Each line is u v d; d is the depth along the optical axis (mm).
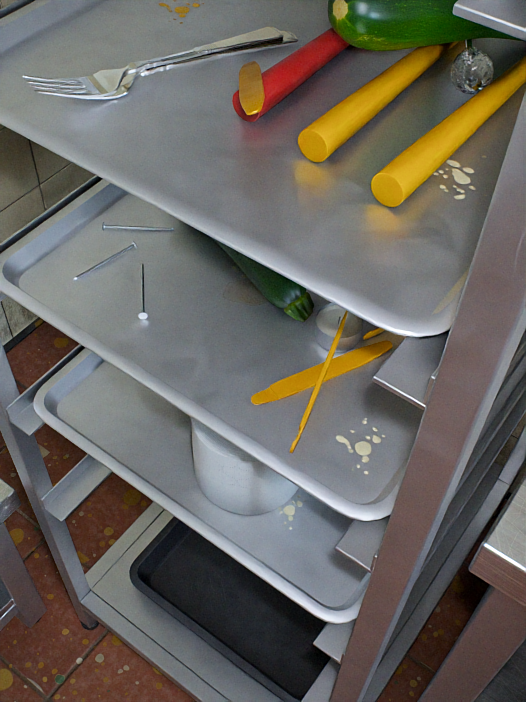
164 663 1145
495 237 287
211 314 664
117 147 496
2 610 1186
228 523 753
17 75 546
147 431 816
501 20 238
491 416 816
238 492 726
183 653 1155
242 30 588
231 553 716
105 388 849
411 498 434
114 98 530
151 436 812
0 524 997
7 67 552
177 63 545
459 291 401
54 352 1663
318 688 844
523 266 288
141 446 804
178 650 1157
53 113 518
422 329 384
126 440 809
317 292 399
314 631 1176
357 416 603
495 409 821
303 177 481
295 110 525
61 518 964
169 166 485
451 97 539
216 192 471
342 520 757
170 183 475
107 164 459
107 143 499
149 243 716
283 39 575
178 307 668
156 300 673
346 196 471
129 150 495
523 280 292
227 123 514
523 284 293
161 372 625
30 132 477
